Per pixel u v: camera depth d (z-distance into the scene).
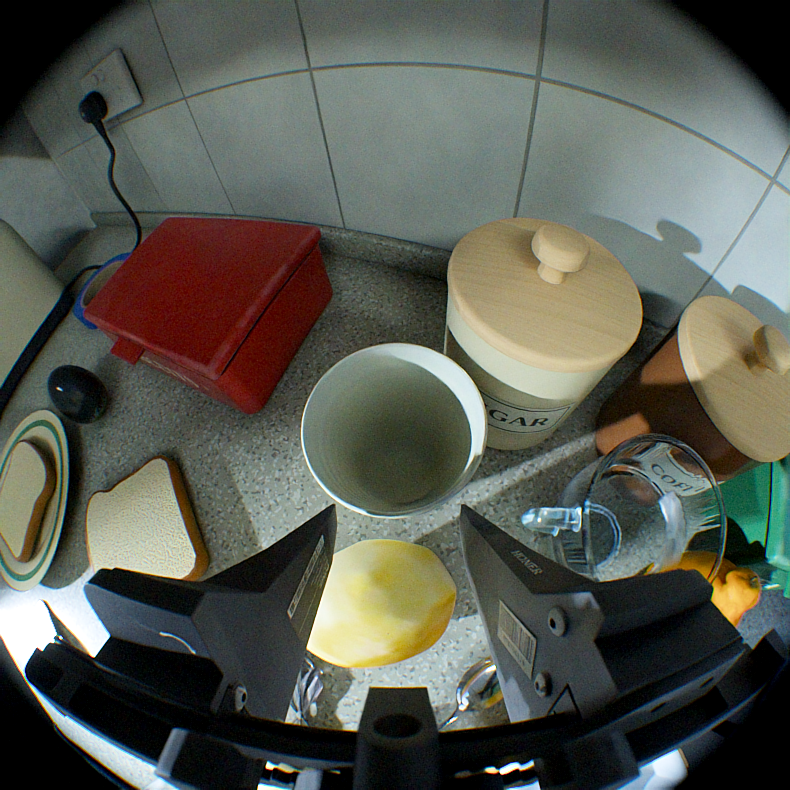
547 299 0.131
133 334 0.197
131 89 0.180
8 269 0.224
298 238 0.223
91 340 0.308
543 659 0.053
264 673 0.057
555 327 0.125
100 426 0.251
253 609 0.057
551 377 0.130
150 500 0.203
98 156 0.292
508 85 0.134
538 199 0.192
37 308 0.286
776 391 0.101
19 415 0.270
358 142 0.206
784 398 0.099
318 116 0.194
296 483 0.219
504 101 0.144
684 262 0.168
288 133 0.214
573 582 0.063
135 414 0.254
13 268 0.231
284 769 0.098
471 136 0.173
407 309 0.280
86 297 0.321
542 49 0.107
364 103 0.175
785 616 0.119
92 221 0.490
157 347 0.189
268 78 0.171
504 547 0.084
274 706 0.058
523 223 0.157
